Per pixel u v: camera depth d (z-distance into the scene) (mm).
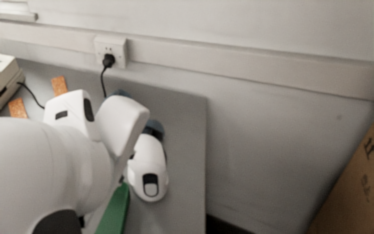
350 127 533
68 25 768
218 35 563
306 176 649
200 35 583
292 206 725
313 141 589
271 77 531
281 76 520
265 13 495
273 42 516
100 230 442
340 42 462
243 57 537
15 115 697
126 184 469
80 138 255
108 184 260
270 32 509
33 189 174
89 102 316
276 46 518
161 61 643
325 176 623
